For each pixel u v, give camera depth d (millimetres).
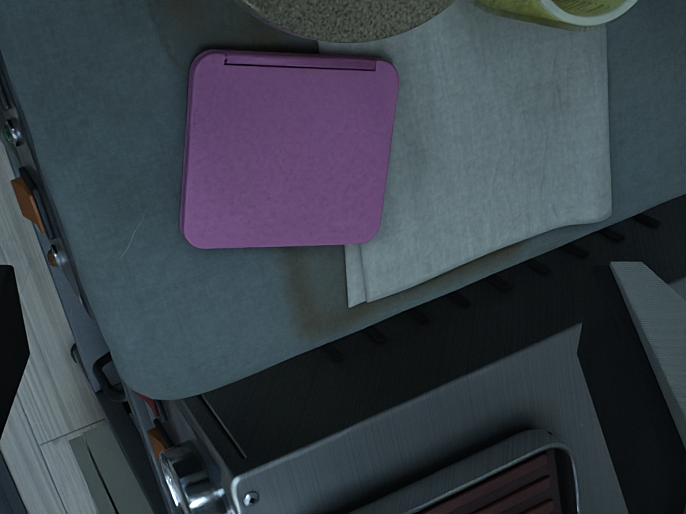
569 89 484
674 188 542
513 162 487
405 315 614
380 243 470
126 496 1200
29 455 1429
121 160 410
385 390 549
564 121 490
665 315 105
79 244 423
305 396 559
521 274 631
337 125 432
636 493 98
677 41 507
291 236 442
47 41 384
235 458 521
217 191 422
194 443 580
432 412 540
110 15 389
